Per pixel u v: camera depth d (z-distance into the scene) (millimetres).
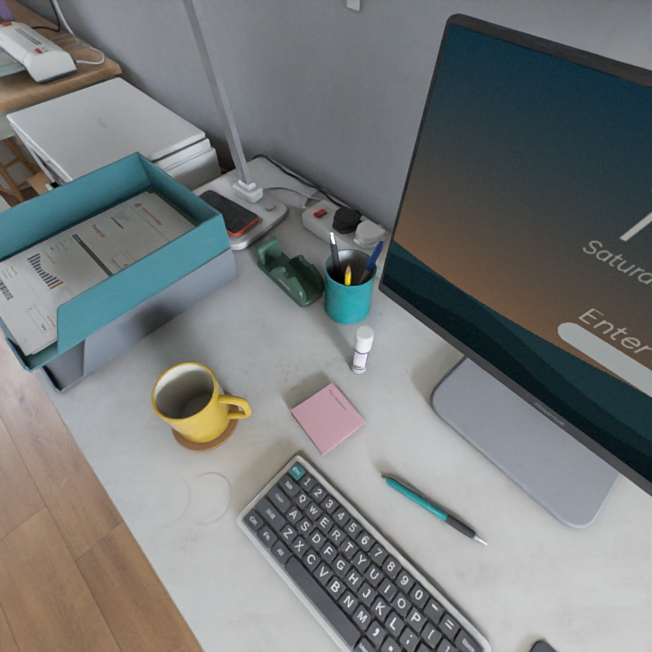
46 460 1204
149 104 945
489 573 422
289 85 741
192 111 1093
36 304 545
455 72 302
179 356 584
